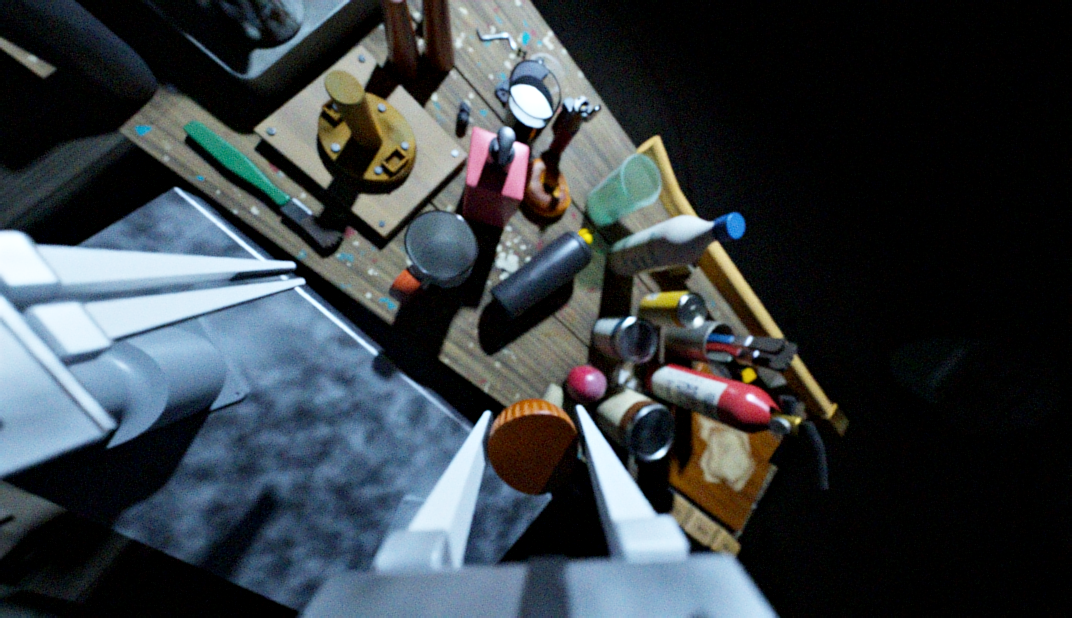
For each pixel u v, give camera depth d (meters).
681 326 0.480
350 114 0.290
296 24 0.338
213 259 0.152
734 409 0.393
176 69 0.313
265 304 0.340
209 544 0.338
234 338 0.332
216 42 0.320
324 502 0.378
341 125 0.343
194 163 0.324
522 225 0.468
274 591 0.365
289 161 0.354
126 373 0.248
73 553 0.852
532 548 2.379
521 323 0.480
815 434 0.331
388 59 0.383
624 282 0.550
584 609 0.066
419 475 0.419
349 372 0.377
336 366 0.371
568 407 0.500
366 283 0.394
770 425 0.362
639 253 0.435
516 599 0.069
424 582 0.074
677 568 0.073
